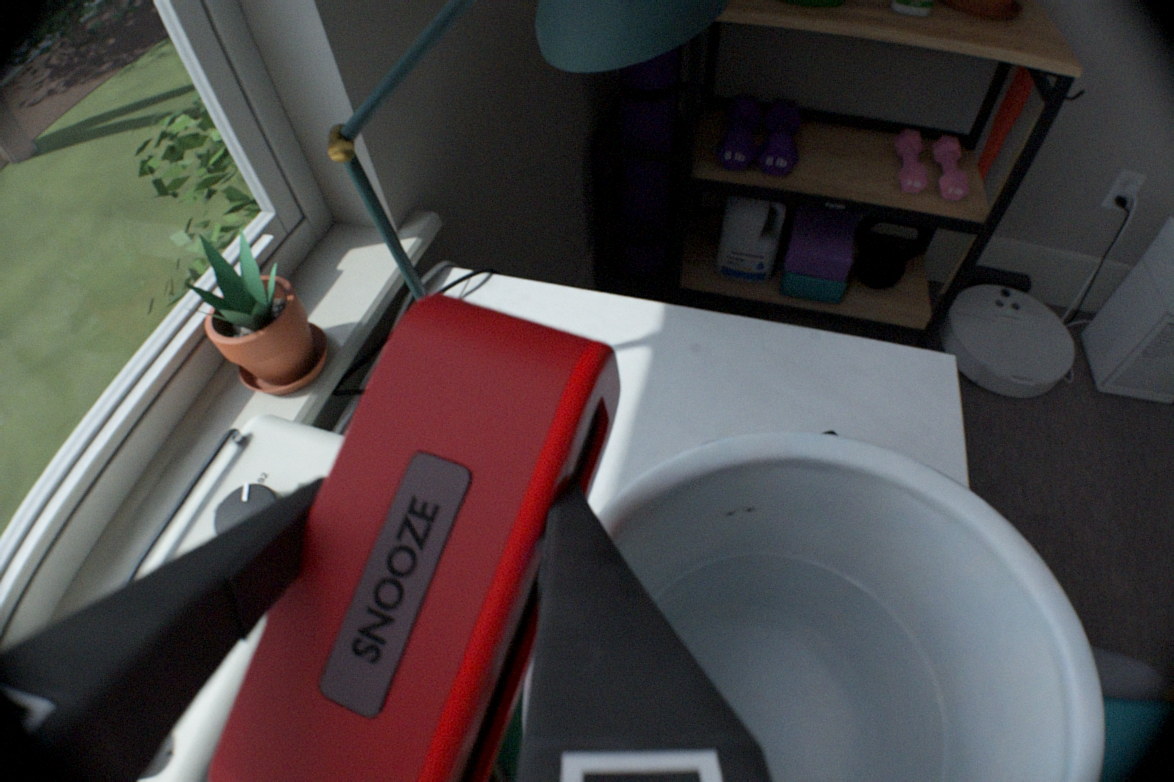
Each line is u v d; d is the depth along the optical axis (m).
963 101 1.244
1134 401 1.362
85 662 0.076
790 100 1.293
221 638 0.101
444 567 0.128
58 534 0.400
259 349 0.462
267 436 0.367
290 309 0.471
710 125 1.376
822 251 1.353
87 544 0.423
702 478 0.230
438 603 0.125
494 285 0.648
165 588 0.097
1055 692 0.179
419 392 0.141
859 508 0.242
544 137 1.035
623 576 0.104
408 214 0.663
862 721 0.301
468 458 0.135
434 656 0.122
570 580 0.103
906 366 0.555
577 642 0.086
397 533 0.130
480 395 0.139
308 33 0.473
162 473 0.471
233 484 0.346
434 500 0.132
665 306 0.617
